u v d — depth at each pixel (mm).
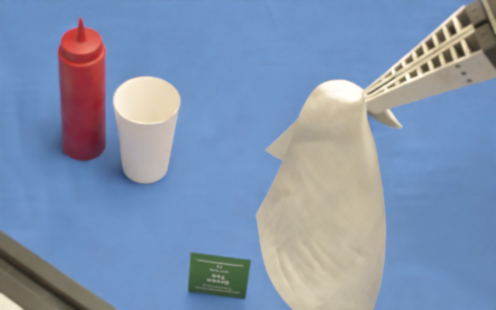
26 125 1383
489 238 1323
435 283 1272
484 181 1384
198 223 1302
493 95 1490
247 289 1245
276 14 1562
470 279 1279
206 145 1385
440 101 1473
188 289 1233
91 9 1538
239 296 1233
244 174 1358
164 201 1320
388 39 1547
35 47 1478
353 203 876
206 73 1470
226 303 1230
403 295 1257
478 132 1440
